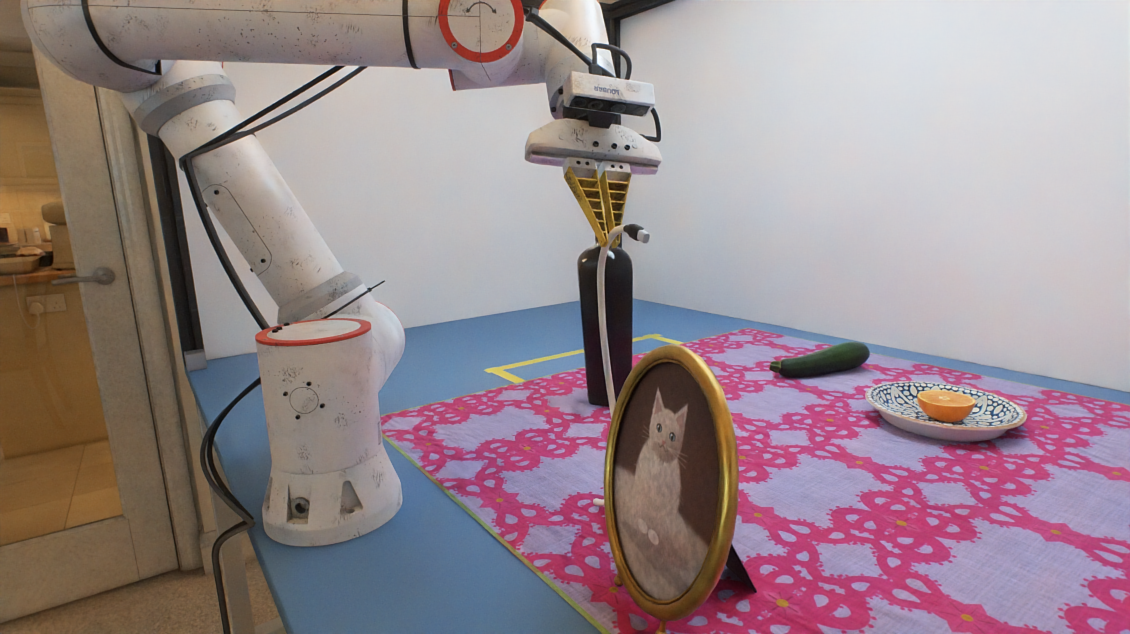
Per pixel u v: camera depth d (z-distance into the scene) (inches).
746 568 22.46
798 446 32.64
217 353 53.98
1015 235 43.15
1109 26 37.63
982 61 43.27
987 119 43.52
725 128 62.02
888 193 49.84
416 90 60.75
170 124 27.25
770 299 60.56
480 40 22.49
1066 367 41.85
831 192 53.80
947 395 35.43
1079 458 30.36
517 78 27.65
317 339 24.07
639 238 21.54
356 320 27.46
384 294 62.00
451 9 22.20
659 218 71.44
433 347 55.69
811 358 43.74
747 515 26.03
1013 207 43.01
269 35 22.30
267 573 23.20
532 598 21.23
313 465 24.72
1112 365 39.84
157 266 76.02
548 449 33.16
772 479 29.11
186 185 50.75
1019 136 42.14
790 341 54.04
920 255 48.51
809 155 54.99
